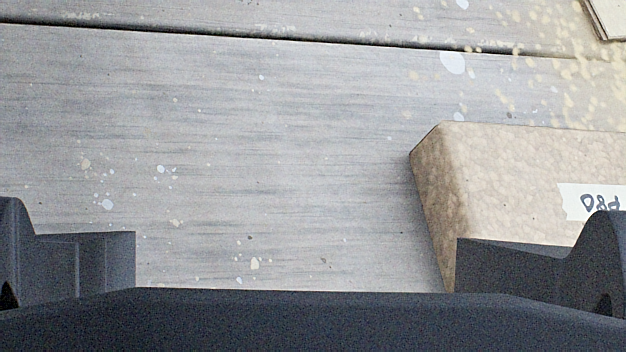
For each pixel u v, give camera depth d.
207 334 0.107
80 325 0.105
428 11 0.539
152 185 0.433
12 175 0.408
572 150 0.500
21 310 0.106
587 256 0.164
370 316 0.108
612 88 0.569
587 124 0.552
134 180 0.430
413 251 0.474
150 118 0.445
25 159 0.413
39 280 0.162
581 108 0.555
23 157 0.413
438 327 0.109
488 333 0.110
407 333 0.109
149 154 0.438
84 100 0.435
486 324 0.110
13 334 0.105
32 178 0.411
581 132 0.507
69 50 0.442
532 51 0.562
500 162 0.478
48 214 0.408
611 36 0.581
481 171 0.472
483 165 0.473
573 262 0.169
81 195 0.417
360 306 0.108
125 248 0.211
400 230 0.476
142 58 0.456
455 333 0.110
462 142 0.474
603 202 0.494
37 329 0.105
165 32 0.470
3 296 0.152
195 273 0.425
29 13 0.443
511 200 0.472
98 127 0.433
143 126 0.442
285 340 0.108
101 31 0.453
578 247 0.167
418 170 0.483
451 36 0.539
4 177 0.406
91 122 0.433
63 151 0.422
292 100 0.480
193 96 0.459
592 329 0.111
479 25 0.550
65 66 0.438
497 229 0.462
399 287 0.463
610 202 0.496
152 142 0.441
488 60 0.542
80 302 0.106
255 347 0.107
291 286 0.441
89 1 0.457
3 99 0.419
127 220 0.421
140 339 0.106
